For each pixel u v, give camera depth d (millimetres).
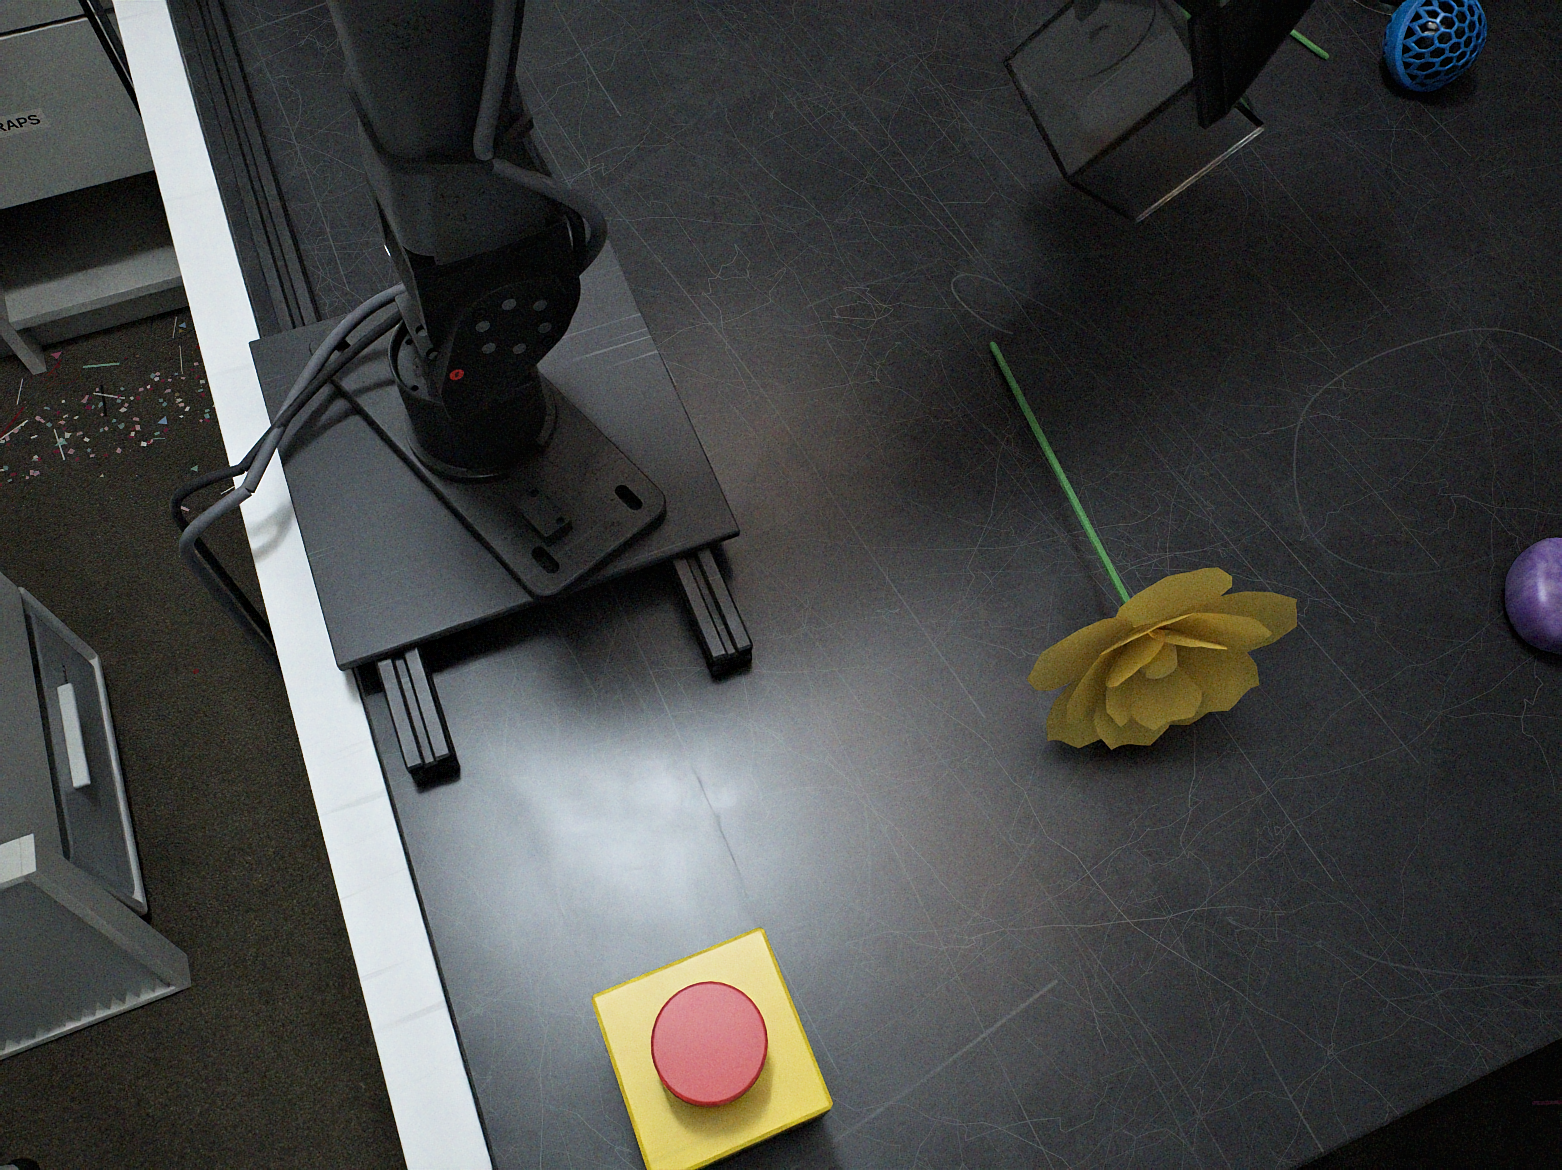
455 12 374
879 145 727
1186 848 543
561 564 556
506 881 528
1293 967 522
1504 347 674
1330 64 770
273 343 617
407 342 550
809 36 767
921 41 768
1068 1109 494
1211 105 571
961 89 750
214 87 703
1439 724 573
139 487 1643
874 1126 489
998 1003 511
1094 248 696
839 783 552
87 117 1411
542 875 529
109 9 1325
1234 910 532
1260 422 647
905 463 628
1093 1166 485
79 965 1255
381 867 532
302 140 715
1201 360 663
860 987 513
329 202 694
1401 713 575
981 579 600
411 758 530
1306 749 566
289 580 591
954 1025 507
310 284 663
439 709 545
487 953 514
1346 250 702
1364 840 547
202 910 1400
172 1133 1296
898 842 540
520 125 422
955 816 546
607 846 536
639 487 575
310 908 1404
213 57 715
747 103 739
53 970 1234
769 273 681
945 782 553
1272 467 634
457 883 527
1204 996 515
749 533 607
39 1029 1323
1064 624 590
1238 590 602
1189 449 638
